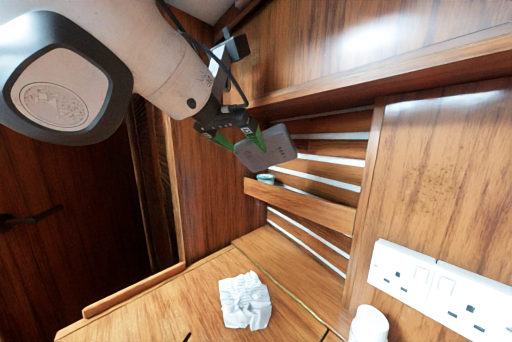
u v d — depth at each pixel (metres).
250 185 0.584
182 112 0.210
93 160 0.644
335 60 0.233
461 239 0.228
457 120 0.216
